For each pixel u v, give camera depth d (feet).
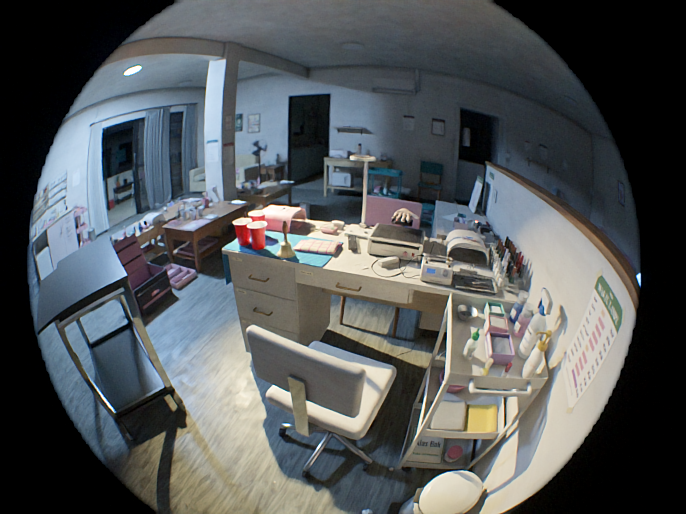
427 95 14.334
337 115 16.743
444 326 3.492
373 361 3.548
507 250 3.753
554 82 5.985
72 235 8.877
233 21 5.797
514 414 2.442
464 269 3.902
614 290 1.049
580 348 1.470
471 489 1.863
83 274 2.896
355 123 16.644
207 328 6.373
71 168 8.240
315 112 26.294
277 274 4.342
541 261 2.886
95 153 9.939
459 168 16.691
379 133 16.470
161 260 9.532
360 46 10.112
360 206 16.016
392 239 4.189
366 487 3.078
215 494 2.601
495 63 8.039
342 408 2.239
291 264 4.106
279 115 17.853
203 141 19.945
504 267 3.730
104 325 5.723
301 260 4.118
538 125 12.161
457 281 3.664
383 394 3.074
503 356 2.291
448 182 16.359
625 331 0.698
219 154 10.491
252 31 7.376
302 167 22.147
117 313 6.337
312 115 24.809
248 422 4.161
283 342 2.283
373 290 3.922
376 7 5.349
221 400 4.519
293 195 18.078
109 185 17.851
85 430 2.212
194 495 2.417
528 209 3.529
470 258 4.336
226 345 5.917
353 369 2.039
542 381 1.880
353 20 6.832
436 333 6.244
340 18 6.673
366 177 4.841
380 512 2.578
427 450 3.368
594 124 6.908
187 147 18.104
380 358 5.783
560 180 13.039
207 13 4.302
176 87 14.584
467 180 16.989
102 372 3.714
